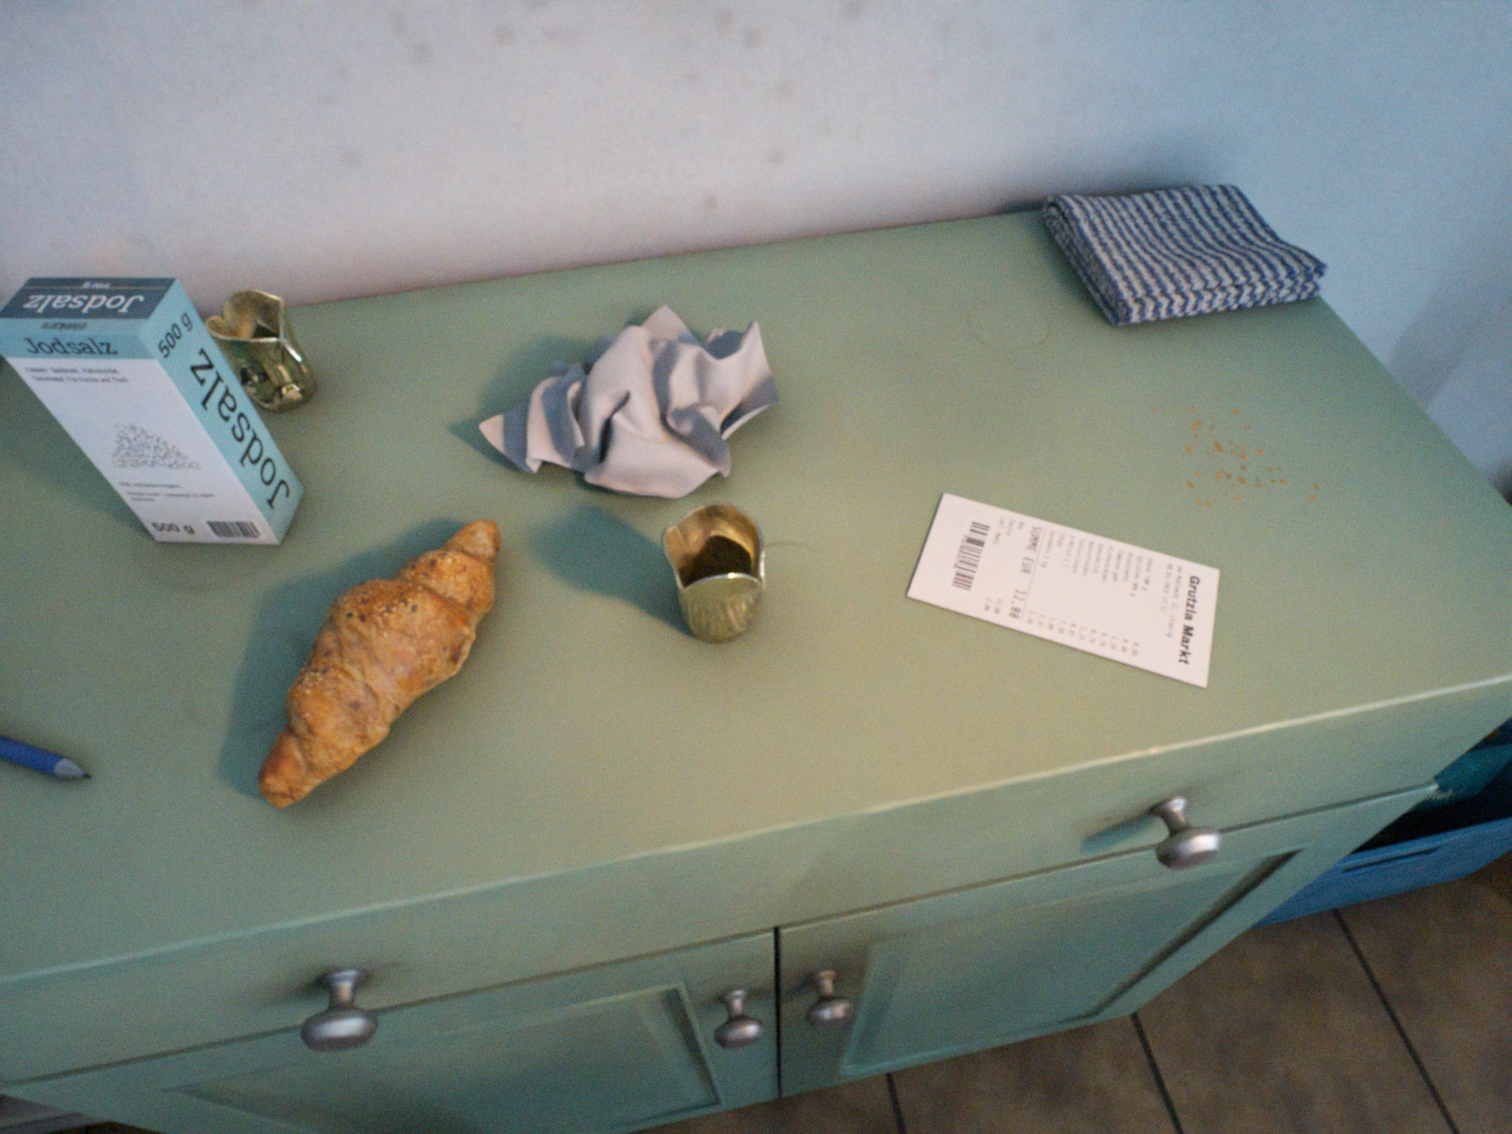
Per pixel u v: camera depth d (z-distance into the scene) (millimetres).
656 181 621
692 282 627
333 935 397
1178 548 484
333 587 474
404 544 491
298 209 585
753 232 666
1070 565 476
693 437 528
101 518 504
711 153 613
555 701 432
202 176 557
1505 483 1161
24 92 501
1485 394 1002
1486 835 1068
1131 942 760
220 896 378
